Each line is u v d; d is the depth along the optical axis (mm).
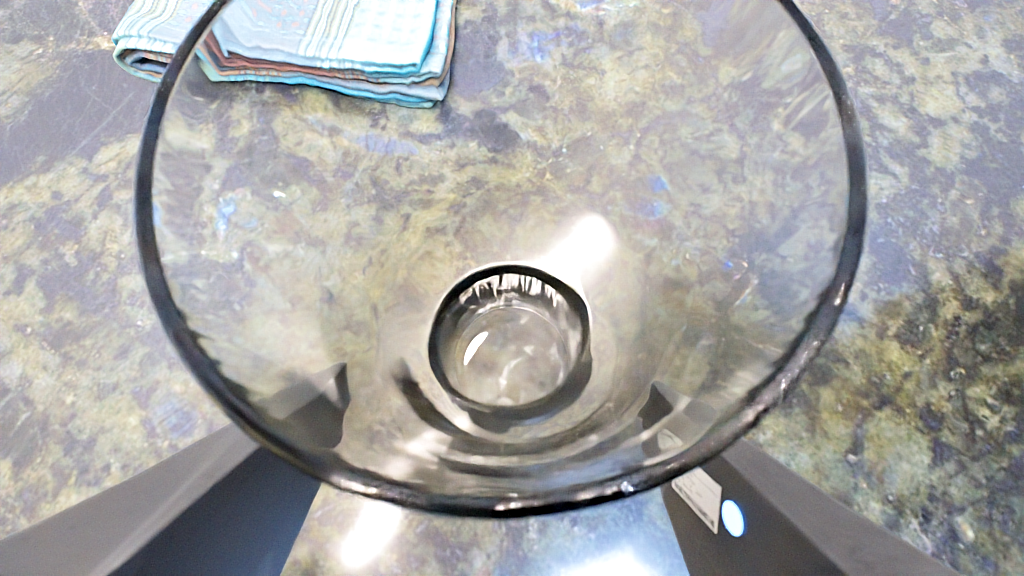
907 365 201
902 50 251
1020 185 226
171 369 206
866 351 203
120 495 53
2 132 244
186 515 52
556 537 184
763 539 61
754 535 63
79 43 261
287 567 182
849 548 53
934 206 223
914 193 226
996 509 184
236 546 62
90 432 198
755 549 63
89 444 197
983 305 209
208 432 197
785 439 193
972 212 222
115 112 247
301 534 185
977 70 246
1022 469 188
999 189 226
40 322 213
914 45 252
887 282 212
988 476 188
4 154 240
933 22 256
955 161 230
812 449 192
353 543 184
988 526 182
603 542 183
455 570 181
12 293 217
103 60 257
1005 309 208
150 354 208
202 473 58
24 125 245
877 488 187
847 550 53
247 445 64
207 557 57
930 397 197
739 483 66
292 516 76
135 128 244
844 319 208
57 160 238
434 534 185
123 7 268
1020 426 193
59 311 214
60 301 216
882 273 214
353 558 182
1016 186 226
